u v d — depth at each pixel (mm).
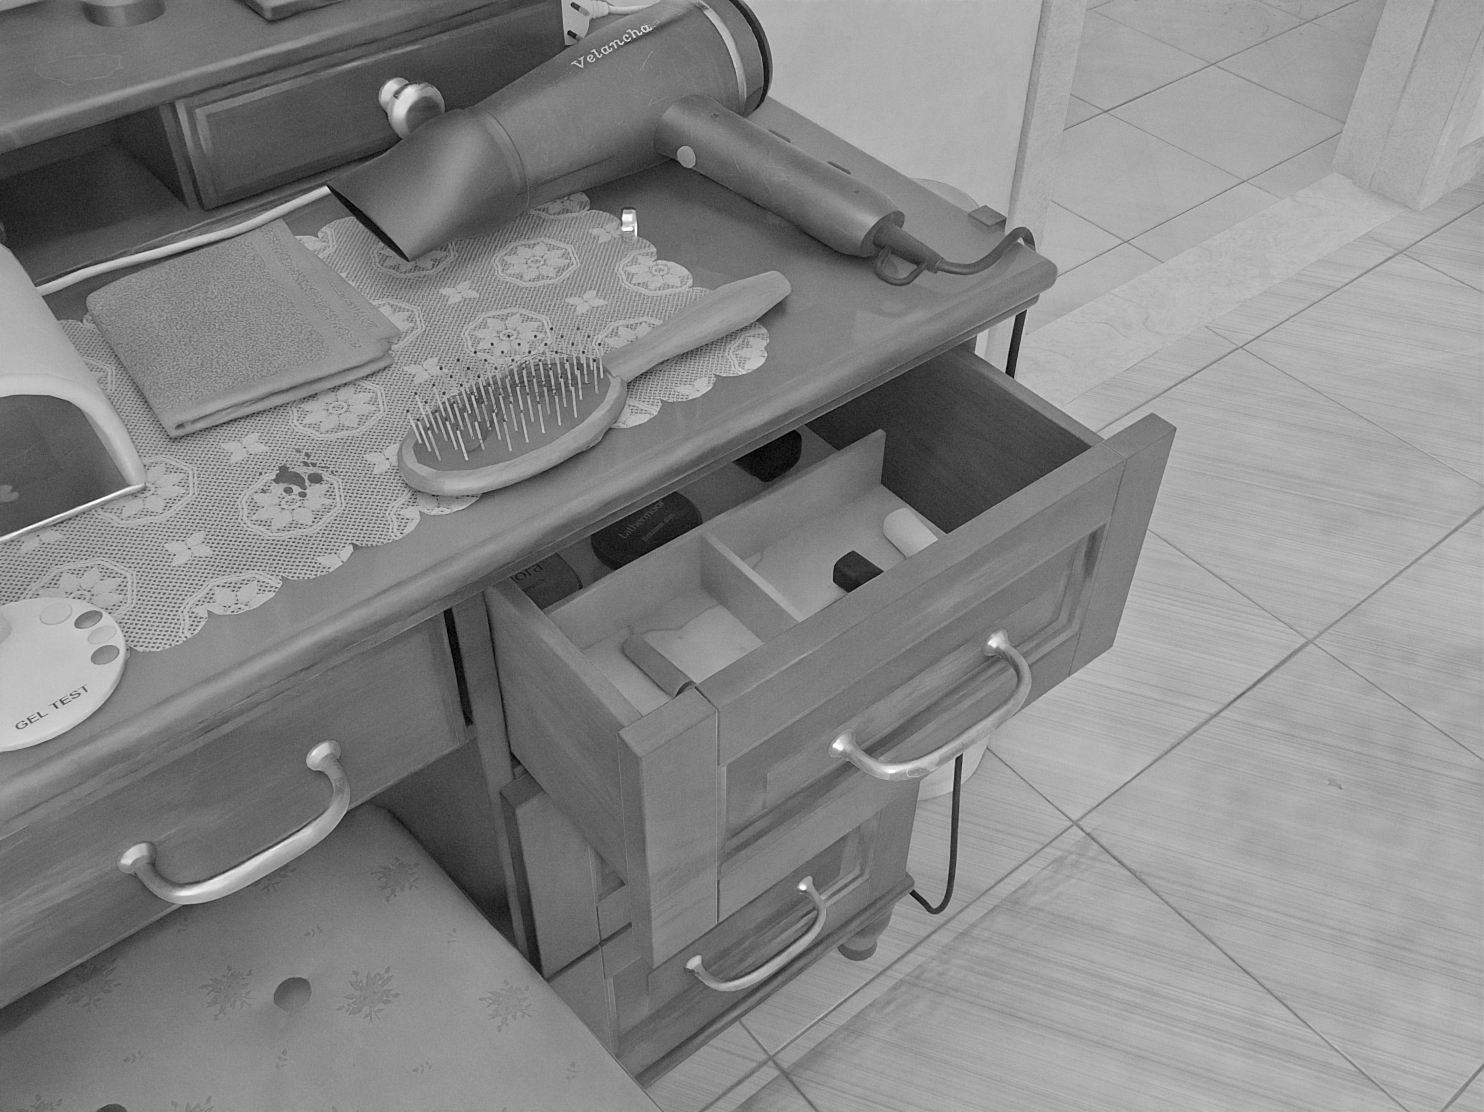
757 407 708
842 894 1176
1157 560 1719
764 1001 1304
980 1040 1280
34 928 609
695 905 707
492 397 659
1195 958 1340
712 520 860
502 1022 791
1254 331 2057
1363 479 1829
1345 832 1443
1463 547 1742
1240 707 1558
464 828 886
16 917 599
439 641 677
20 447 665
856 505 938
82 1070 767
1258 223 2261
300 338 716
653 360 709
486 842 856
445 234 753
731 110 844
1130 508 773
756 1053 1268
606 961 969
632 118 799
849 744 705
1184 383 1969
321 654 600
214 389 686
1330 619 1653
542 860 842
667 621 862
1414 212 2295
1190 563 1716
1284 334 2055
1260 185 2349
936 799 1466
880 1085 1249
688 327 719
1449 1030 1291
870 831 1144
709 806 658
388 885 852
